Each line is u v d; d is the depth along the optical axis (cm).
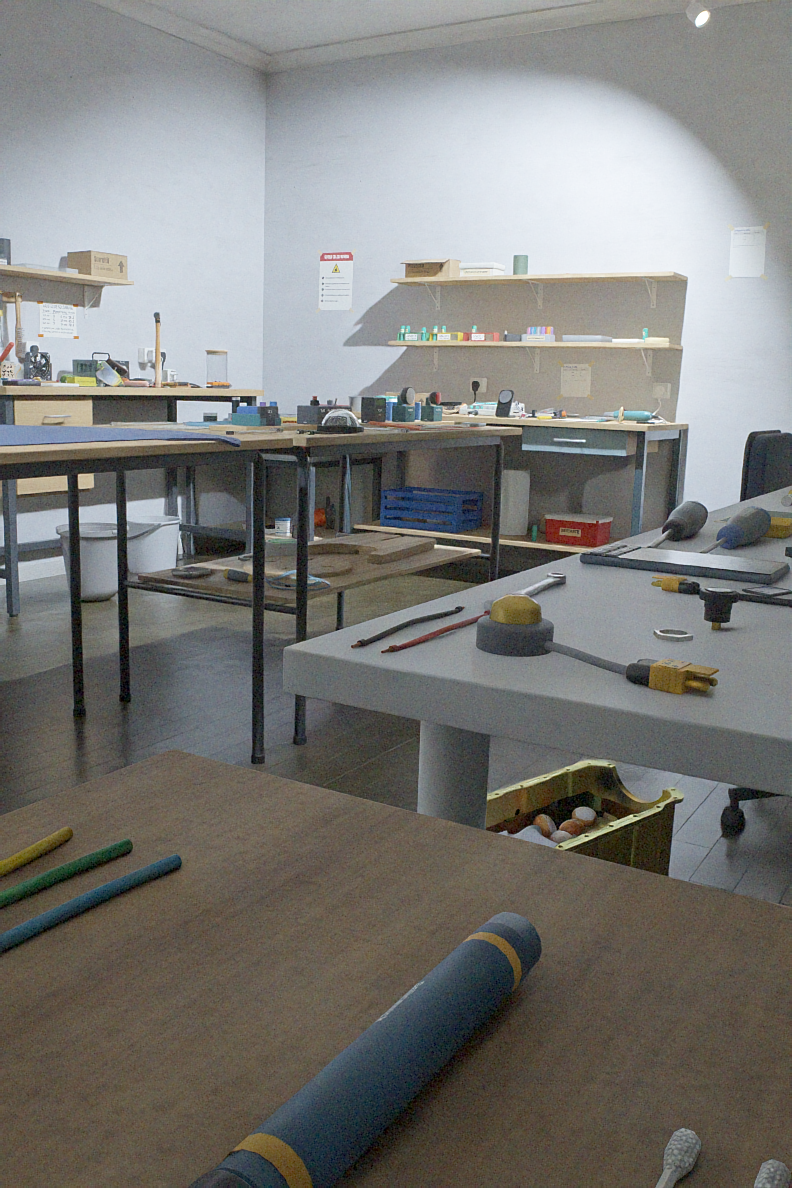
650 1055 19.2
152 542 487.2
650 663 51.6
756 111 438.9
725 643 60.7
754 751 44.7
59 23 443.2
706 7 441.3
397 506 506.3
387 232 538.6
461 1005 18.8
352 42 524.9
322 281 563.0
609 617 66.9
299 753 258.5
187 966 21.8
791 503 139.3
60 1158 16.1
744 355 457.2
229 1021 19.9
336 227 553.7
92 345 484.0
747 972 22.1
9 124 429.3
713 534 108.8
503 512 492.3
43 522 472.8
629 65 463.1
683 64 451.1
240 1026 19.8
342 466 374.5
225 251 553.2
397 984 21.4
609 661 53.4
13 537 389.9
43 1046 18.9
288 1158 14.6
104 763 247.4
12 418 382.7
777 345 449.4
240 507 590.8
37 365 443.2
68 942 22.6
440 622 64.2
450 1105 17.7
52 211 454.4
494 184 504.8
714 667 55.3
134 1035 19.4
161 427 268.8
